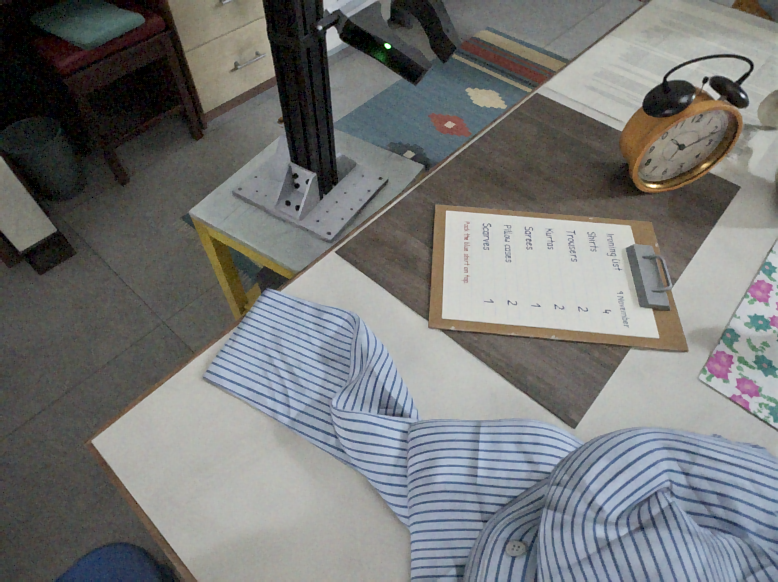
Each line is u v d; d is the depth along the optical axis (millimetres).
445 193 591
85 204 1613
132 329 1336
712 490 282
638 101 708
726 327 486
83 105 1421
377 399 419
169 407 433
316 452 411
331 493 392
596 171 617
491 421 393
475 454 368
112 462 405
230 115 1900
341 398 422
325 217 918
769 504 284
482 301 494
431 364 460
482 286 505
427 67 454
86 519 1057
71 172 1575
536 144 647
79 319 1354
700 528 258
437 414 431
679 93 497
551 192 594
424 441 381
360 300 501
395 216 568
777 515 283
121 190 1653
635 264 518
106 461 405
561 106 697
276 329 475
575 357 463
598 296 499
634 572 237
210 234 960
